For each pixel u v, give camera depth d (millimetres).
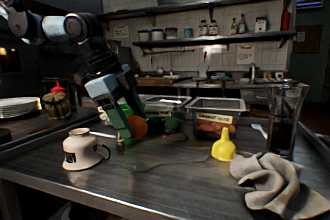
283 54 2103
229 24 2240
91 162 398
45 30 329
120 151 468
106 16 2484
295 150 453
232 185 327
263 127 624
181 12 2413
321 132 2851
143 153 455
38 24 329
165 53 2601
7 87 2636
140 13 2498
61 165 406
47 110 699
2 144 475
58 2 3082
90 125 679
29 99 946
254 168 319
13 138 595
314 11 4009
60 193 345
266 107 1797
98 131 618
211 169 379
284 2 1944
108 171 379
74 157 385
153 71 2696
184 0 2371
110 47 2375
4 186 420
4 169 399
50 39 342
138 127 388
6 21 3223
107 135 565
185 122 697
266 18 2093
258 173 288
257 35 1926
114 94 334
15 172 386
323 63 4130
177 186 328
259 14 2110
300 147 469
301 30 4143
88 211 589
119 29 2778
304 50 4195
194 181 341
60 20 320
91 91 336
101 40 338
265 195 269
